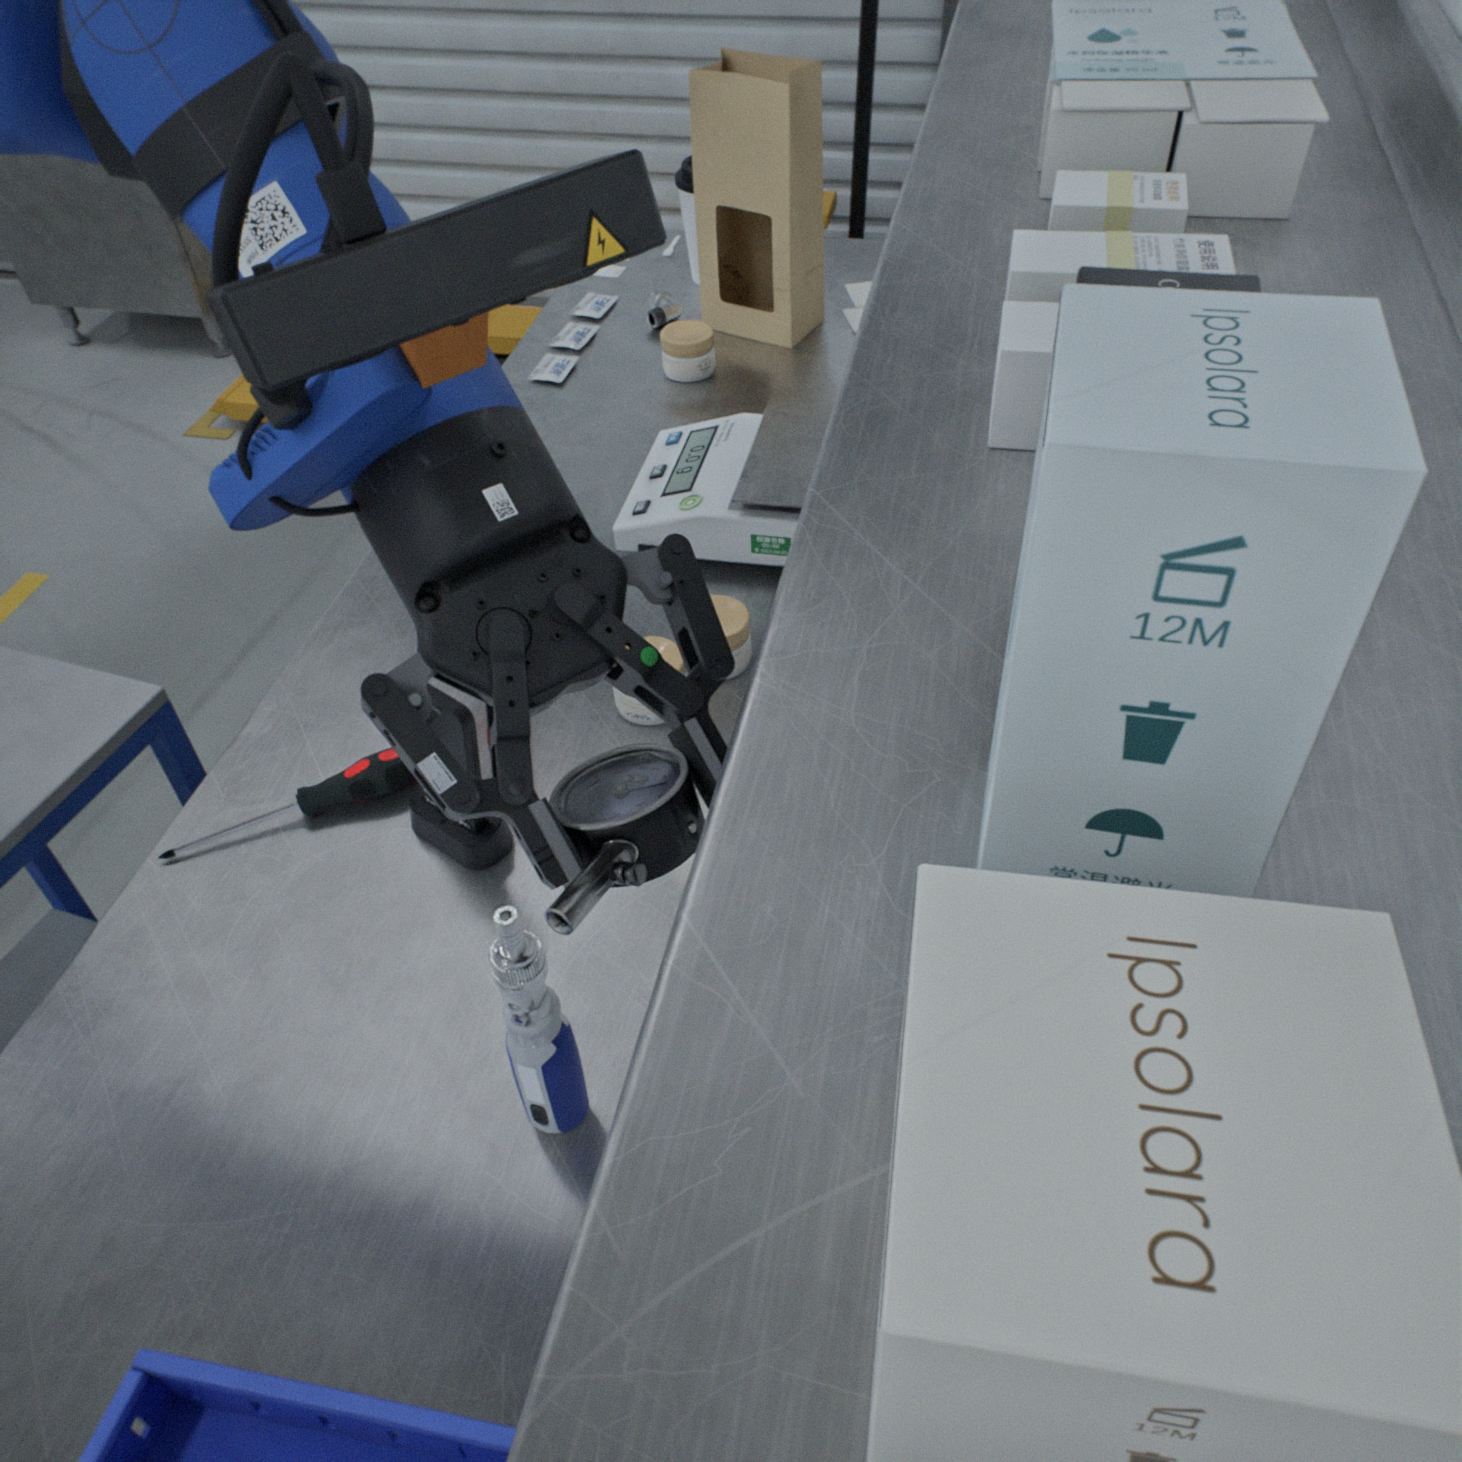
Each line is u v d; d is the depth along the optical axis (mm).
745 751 269
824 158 2681
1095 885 173
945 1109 150
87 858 1887
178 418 2846
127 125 430
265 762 947
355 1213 687
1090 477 163
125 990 801
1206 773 194
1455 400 362
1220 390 168
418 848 878
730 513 1058
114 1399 580
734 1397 176
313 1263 669
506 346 2923
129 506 2588
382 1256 670
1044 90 570
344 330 325
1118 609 176
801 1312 184
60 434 2808
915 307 420
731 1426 173
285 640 2251
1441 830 246
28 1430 617
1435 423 354
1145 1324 131
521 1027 636
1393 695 274
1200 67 478
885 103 2583
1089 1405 136
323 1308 652
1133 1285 134
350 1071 751
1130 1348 130
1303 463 155
